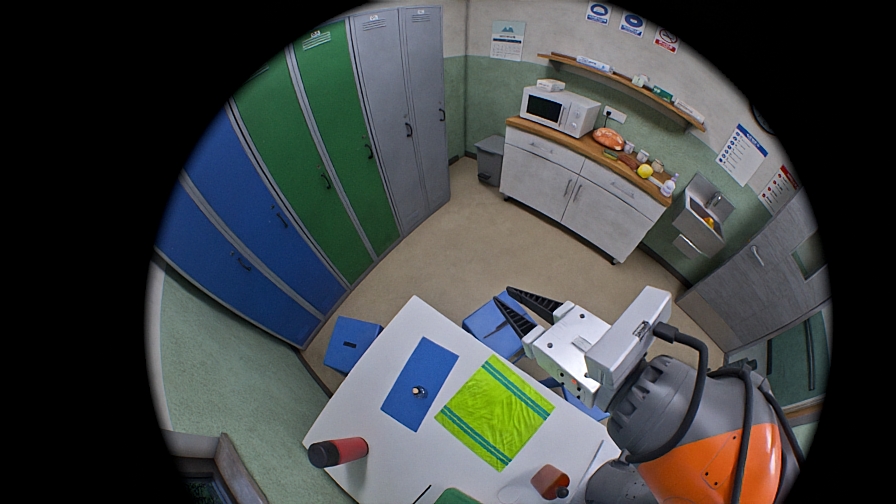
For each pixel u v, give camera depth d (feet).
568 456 2.320
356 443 2.012
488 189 6.995
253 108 0.910
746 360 3.289
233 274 2.217
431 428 2.373
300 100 1.461
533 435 2.399
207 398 1.058
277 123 1.449
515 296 1.109
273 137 1.565
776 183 1.591
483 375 2.604
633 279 6.093
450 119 5.743
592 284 5.915
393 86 2.498
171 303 0.931
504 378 2.604
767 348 5.666
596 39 1.988
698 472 0.321
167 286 0.885
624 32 1.418
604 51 2.215
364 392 2.451
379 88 2.341
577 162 4.247
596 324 0.797
